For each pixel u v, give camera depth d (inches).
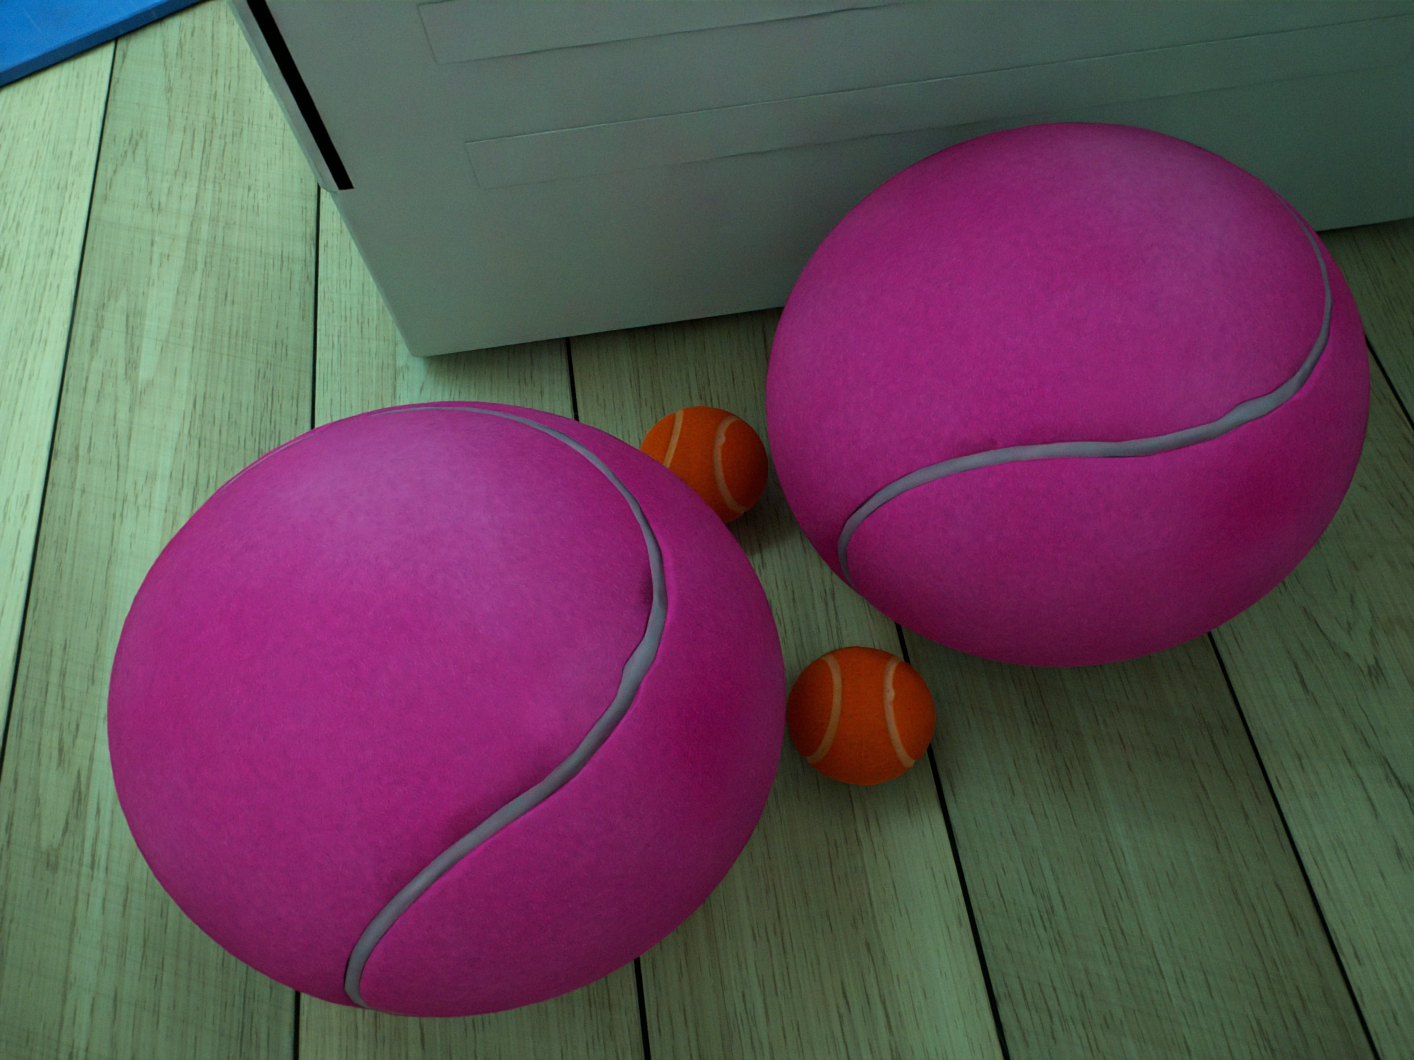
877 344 17.20
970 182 17.48
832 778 21.28
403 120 21.14
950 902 21.04
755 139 22.59
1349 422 17.33
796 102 21.95
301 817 13.85
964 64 21.77
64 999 20.97
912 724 20.53
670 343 27.67
